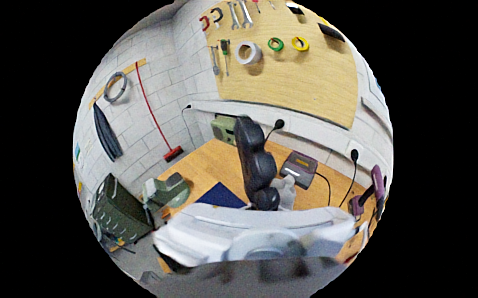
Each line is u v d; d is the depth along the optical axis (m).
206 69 0.698
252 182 0.121
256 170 0.096
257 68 0.413
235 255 0.062
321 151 0.437
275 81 0.398
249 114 0.628
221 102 0.758
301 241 0.052
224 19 0.267
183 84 1.086
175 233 0.068
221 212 0.114
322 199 0.323
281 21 0.155
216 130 0.700
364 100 0.124
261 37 0.279
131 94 0.690
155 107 0.972
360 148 0.209
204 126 1.345
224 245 0.060
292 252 0.051
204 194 0.458
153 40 0.482
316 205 0.315
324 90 0.262
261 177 0.094
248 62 0.355
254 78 0.462
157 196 0.342
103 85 0.294
